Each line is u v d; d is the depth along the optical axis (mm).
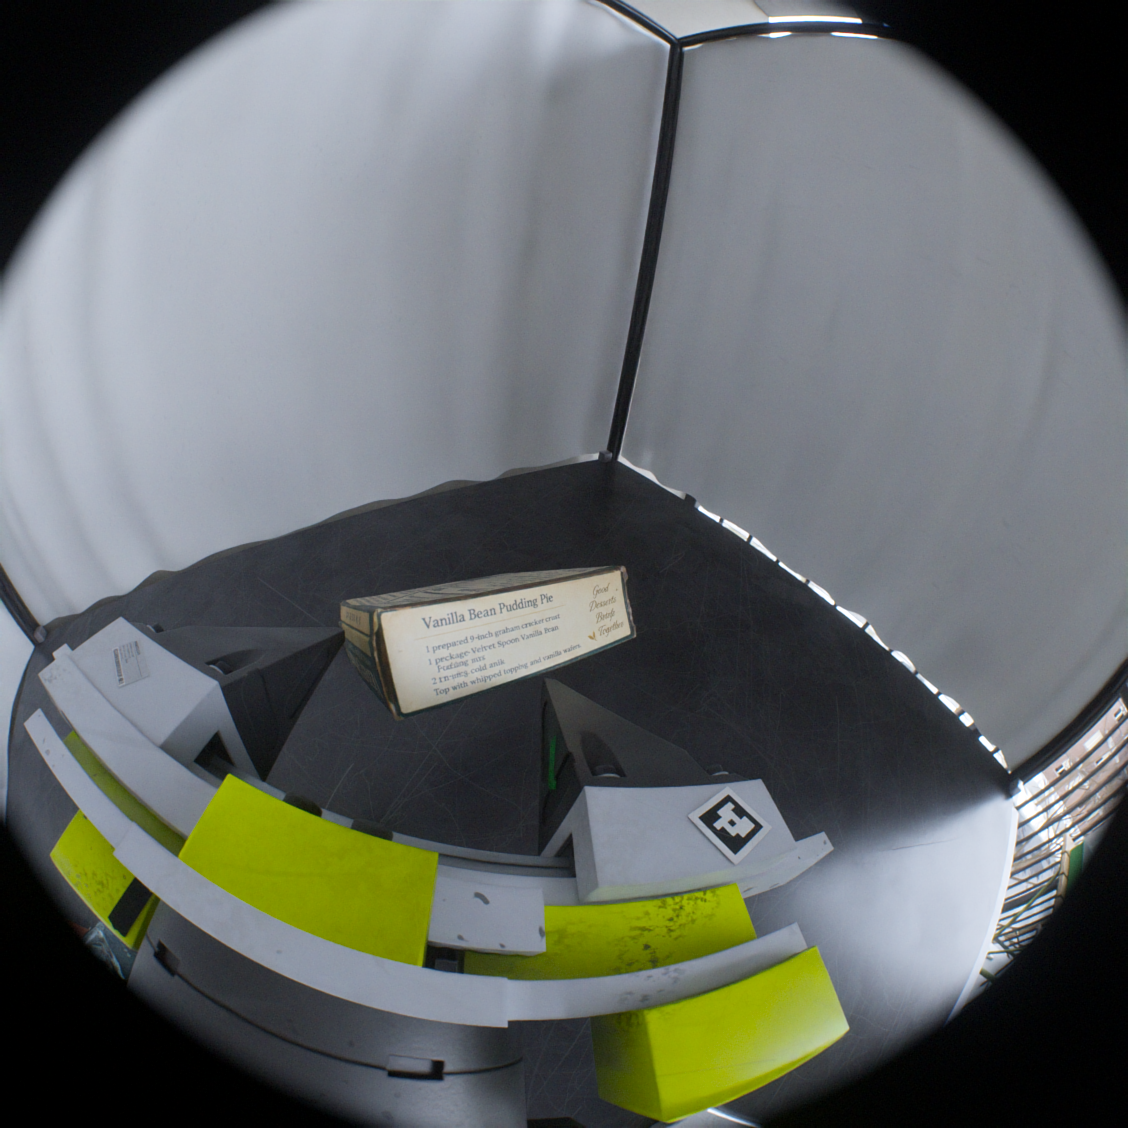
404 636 90
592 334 506
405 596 137
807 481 393
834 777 200
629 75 183
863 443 309
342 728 210
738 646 322
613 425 617
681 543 459
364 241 249
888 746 214
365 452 409
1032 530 135
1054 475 96
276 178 133
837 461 345
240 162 90
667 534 472
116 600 211
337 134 134
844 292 258
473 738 227
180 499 259
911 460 265
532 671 116
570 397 555
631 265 451
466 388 441
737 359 427
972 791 132
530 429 546
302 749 187
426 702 91
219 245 143
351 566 349
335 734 205
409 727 224
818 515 386
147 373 164
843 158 139
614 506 515
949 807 133
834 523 374
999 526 180
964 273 112
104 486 172
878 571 334
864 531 344
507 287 372
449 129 192
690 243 385
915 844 120
